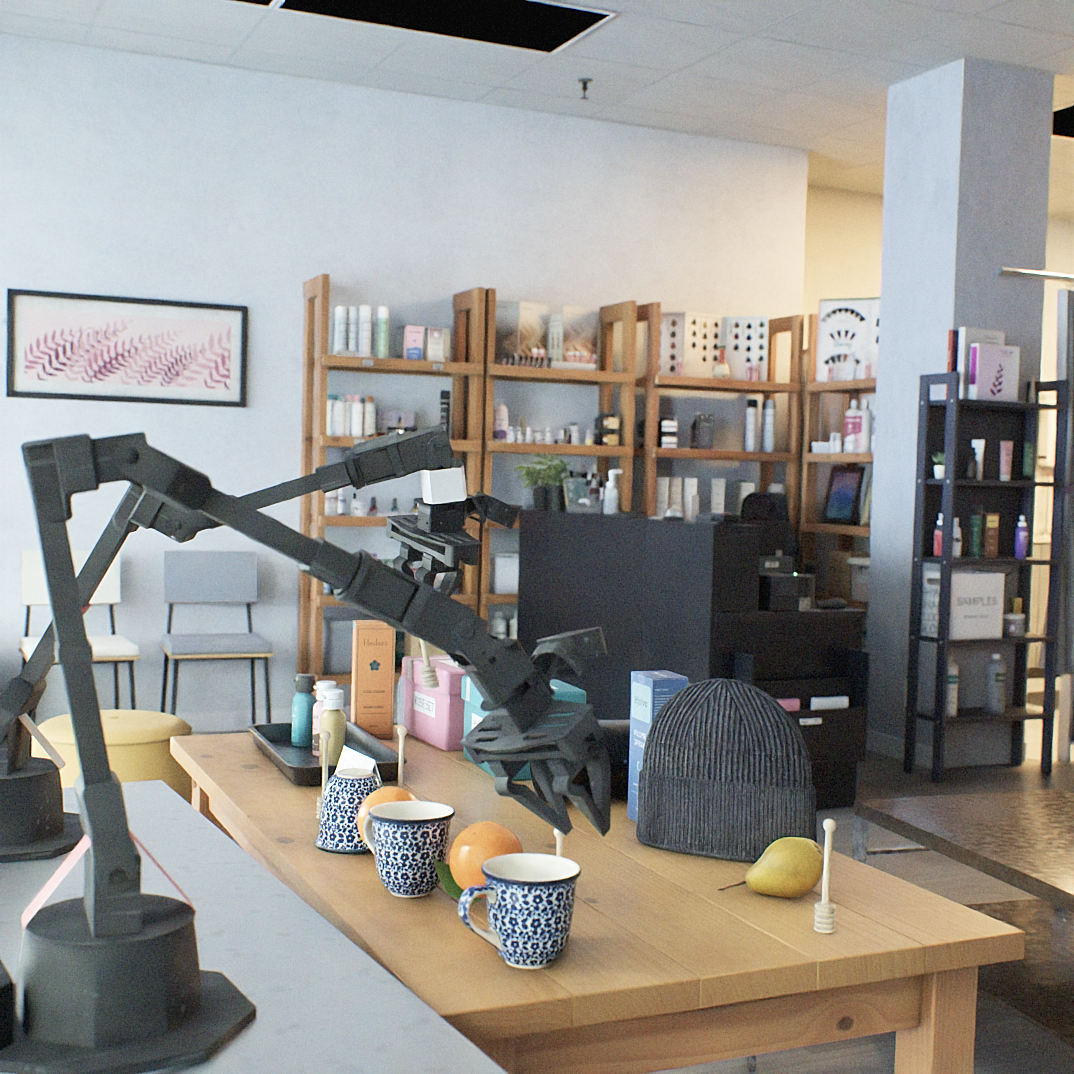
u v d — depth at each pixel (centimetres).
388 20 550.9
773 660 502.3
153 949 101.9
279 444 642.2
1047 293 922.6
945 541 564.8
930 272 599.3
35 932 102.2
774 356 734.9
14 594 598.7
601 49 584.3
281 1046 103.0
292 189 638.0
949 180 588.6
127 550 617.0
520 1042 121.1
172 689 579.1
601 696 568.1
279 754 198.9
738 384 696.5
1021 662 605.9
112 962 100.3
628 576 547.4
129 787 184.4
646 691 174.5
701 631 496.9
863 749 506.3
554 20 545.5
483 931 122.4
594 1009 118.4
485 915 138.3
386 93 653.6
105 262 606.4
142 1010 101.5
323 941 126.2
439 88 649.7
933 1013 137.7
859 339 697.4
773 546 559.7
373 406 638.7
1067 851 295.0
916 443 607.1
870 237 861.9
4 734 152.1
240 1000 109.3
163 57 611.2
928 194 600.7
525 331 677.1
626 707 548.4
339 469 157.0
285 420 642.7
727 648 494.8
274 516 643.1
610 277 706.8
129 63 605.8
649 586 531.9
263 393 637.8
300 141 638.3
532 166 686.0
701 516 507.4
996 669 582.3
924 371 602.5
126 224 609.1
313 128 640.4
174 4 542.0
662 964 125.7
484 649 113.5
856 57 585.5
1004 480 581.4
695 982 122.4
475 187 674.4
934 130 597.4
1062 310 598.2
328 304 612.3
